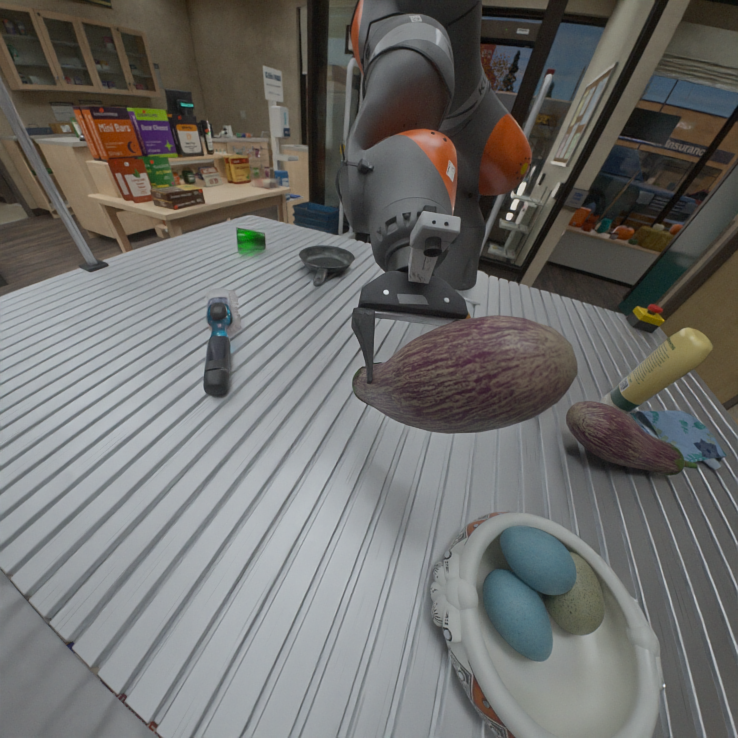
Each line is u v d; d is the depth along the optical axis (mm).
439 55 309
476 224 767
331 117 2513
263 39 3483
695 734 211
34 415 397
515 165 611
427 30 306
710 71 2025
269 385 498
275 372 524
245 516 342
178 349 544
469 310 794
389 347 620
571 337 743
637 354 717
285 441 416
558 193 2009
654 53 1230
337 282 844
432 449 431
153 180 1312
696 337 390
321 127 2285
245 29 3482
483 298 866
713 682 239
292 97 3820
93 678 209
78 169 2075
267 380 506
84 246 727
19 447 357
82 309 613
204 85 4214
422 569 309
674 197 2822
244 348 567
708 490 420
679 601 296
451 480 395
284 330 647
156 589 276
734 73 1955
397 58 307
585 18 2297
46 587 254
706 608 291
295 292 776
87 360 497
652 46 1218
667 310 1882
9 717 131
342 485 374
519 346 130
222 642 245
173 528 312
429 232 220
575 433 420
